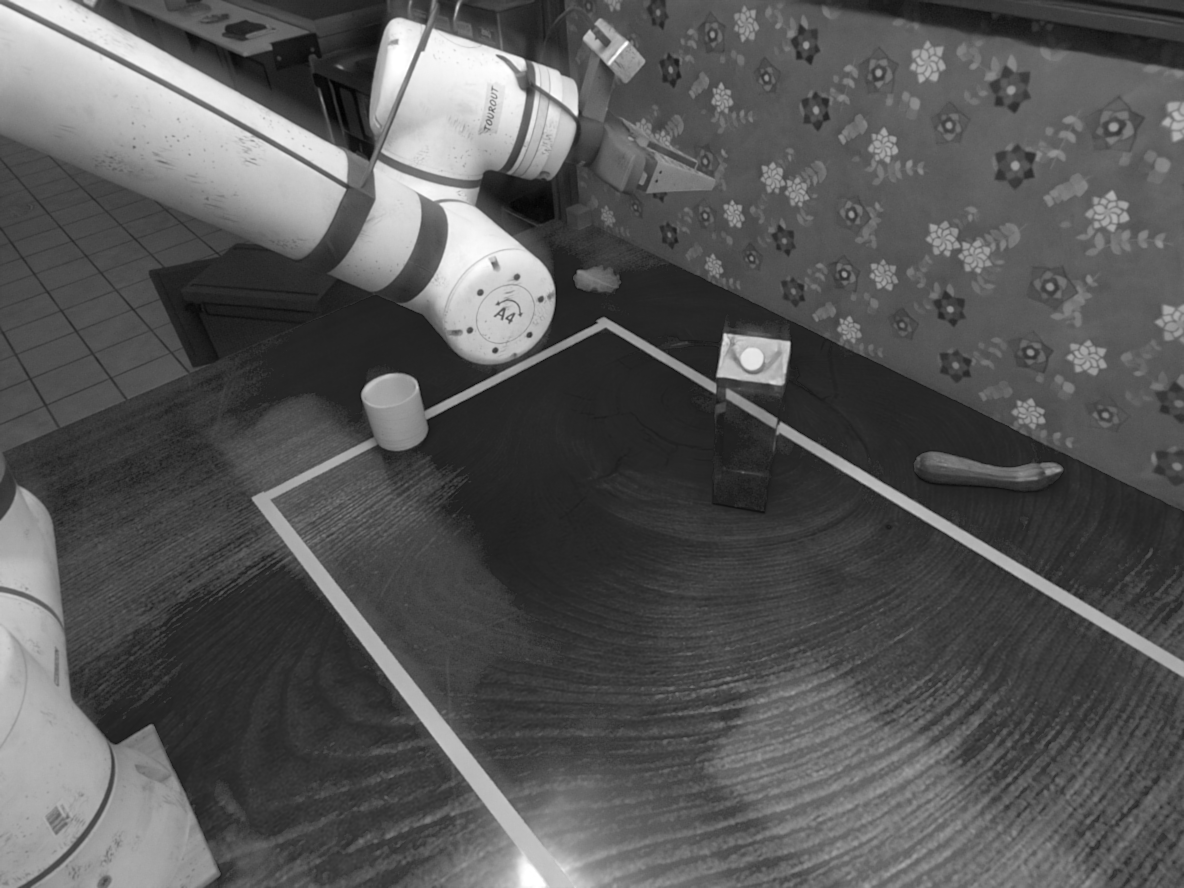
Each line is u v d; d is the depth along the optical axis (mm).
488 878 724
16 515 709
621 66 694
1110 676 835
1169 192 852
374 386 1162
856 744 797
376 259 584
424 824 764
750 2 1143
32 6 422
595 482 1101
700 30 1235
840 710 825
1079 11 806
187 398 1309
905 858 714
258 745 836
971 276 1073
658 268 1533
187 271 2499
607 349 1340
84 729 665
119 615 978
